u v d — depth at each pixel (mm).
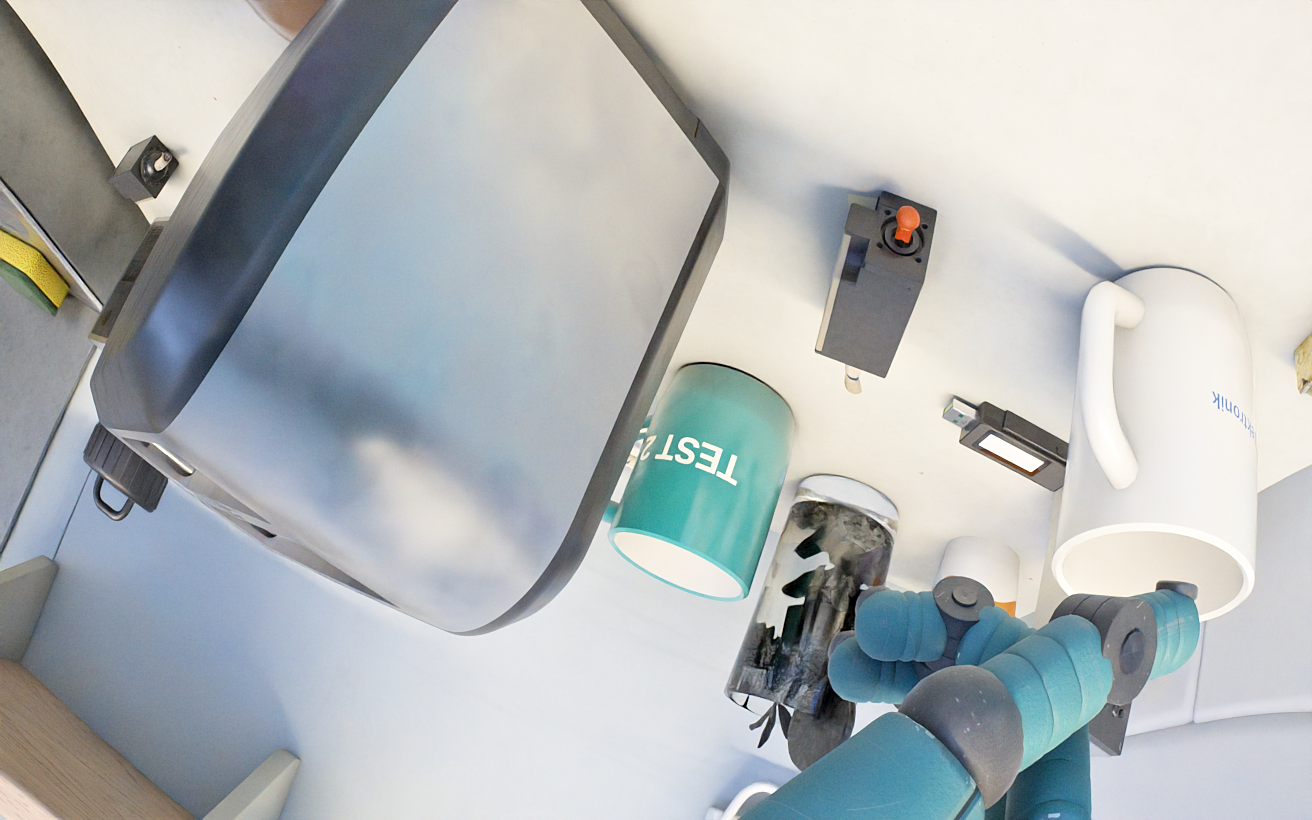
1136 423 202
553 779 518
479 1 190
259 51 333
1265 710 266
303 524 186
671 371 442
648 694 544
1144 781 335
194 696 510
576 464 217
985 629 121
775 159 275
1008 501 402
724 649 559
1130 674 88
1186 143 179
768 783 479
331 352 167
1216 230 195
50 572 517
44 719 425
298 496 178
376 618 549
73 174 502
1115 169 204
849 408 395
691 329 396
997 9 183
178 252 156
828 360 368
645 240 234
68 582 527
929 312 307
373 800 500
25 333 597
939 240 271
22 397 574
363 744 514
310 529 188
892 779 79
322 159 163
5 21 388
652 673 550
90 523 548
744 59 242
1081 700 86
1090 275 246
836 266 266
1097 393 189
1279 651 267
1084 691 86
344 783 502
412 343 181
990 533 442
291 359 162
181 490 568
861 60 222
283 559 557
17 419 565
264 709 515
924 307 305
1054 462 331
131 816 386
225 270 152
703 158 252
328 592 552
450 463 190
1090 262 241
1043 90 197
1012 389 322
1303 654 254
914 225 244
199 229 153
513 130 200
